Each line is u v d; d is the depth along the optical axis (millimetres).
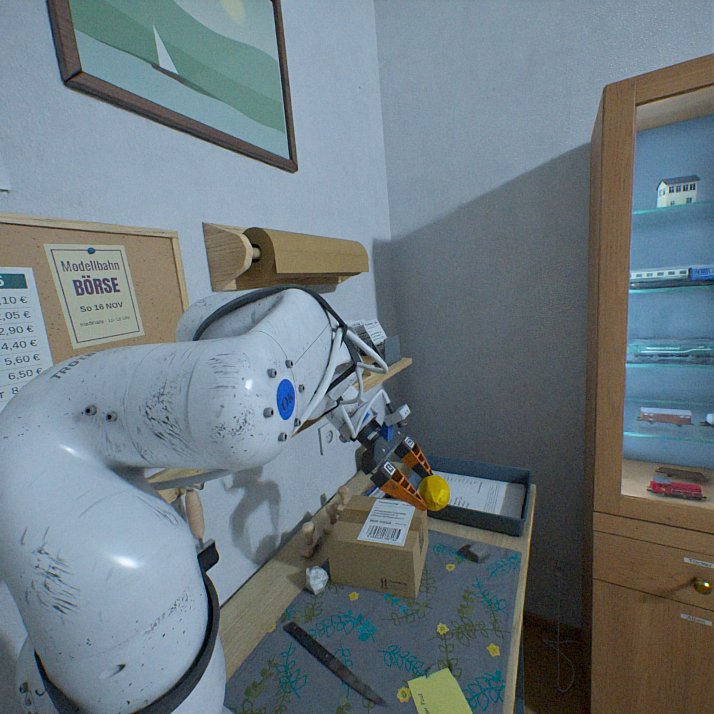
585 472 1266
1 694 465
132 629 193
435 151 1375
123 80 584
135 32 600
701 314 1085
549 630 1516
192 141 700
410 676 588
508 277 1341
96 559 188
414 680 581
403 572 727
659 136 1053
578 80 1135
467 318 1441
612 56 1088
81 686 189
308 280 1009
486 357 1435
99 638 185
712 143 1006
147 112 609
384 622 685
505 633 645
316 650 635
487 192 1318
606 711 1081
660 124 1032
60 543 184
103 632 186
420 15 1309
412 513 829
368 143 1345
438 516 969
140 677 198
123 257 580
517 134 1239
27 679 240
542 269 1283
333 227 1141
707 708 952
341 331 344
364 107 1315
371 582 756
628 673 1031
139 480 239
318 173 1068
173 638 211
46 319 494
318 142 1066
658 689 1001
